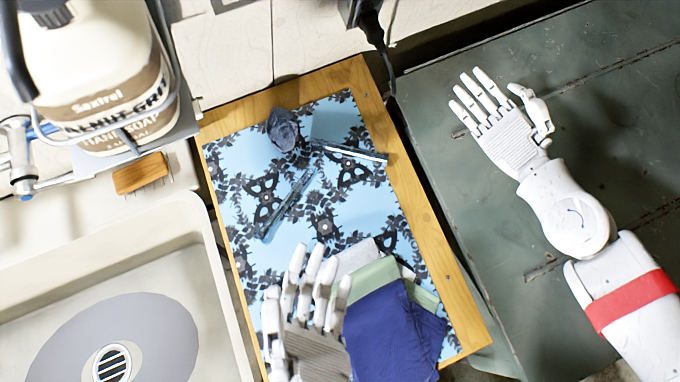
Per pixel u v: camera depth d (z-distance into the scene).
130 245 0.968
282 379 0.418
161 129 0.543
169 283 1.101
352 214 0.816
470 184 0.835
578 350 0.736
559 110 0.892
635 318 0.547
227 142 0.863
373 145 0.865
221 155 0.853
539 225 0.809
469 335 0.747
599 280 0.589
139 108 0.480
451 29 1.031
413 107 0.890
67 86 0.402
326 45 0.861
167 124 0.545
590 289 0.592
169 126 0.553
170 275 1.108
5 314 1.013
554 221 0.627
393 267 0.767
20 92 0.269
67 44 0.393
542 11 1.163
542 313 0.756
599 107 0.895
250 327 0.747
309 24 0.774
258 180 0.837
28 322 1.065
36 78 0.394
